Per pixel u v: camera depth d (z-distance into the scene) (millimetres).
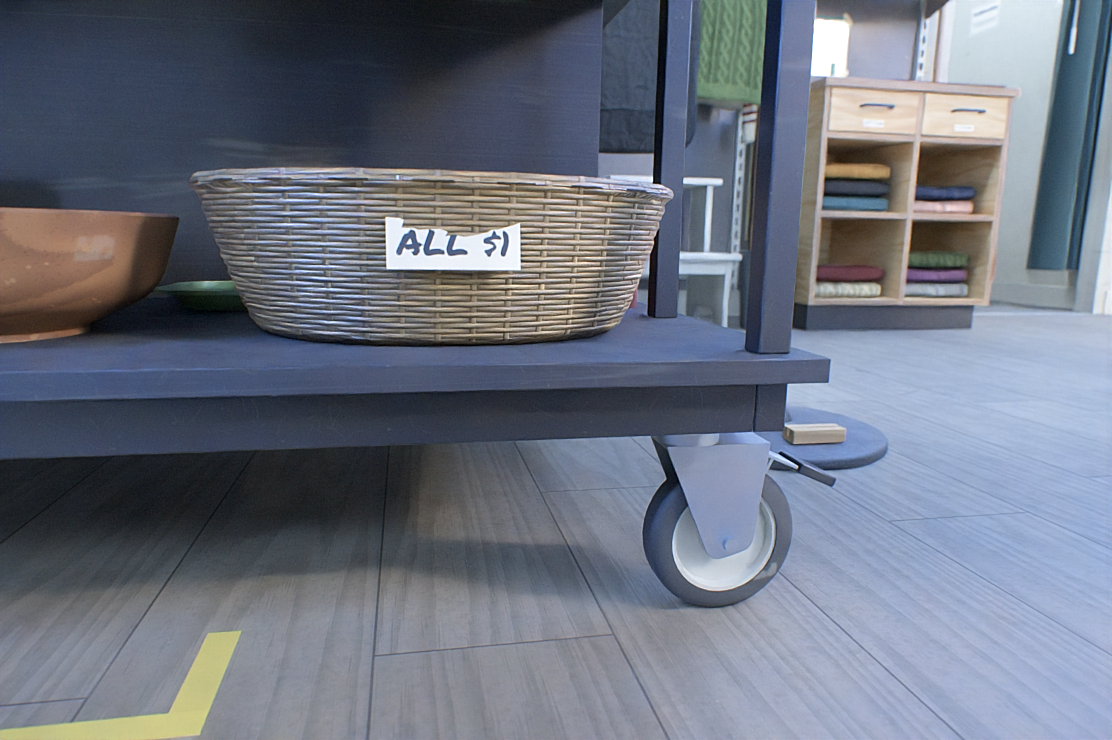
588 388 487
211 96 837
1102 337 2435
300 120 860
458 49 879
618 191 533
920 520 810
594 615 595
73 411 447
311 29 845
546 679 508
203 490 863
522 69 897
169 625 568
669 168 726
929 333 2459
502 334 539
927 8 2794
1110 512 844
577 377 484
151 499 831
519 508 824
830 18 2763
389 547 716
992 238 2509
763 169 517
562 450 1049
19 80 799
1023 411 1343
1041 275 3653
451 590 632
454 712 471
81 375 426
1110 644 565
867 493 893
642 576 665
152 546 709
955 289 2563
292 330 545
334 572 662
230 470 936
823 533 769
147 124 830
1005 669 530
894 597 634
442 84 883
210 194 530
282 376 448
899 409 1342
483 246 502
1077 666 535
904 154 2442
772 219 512
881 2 2792
